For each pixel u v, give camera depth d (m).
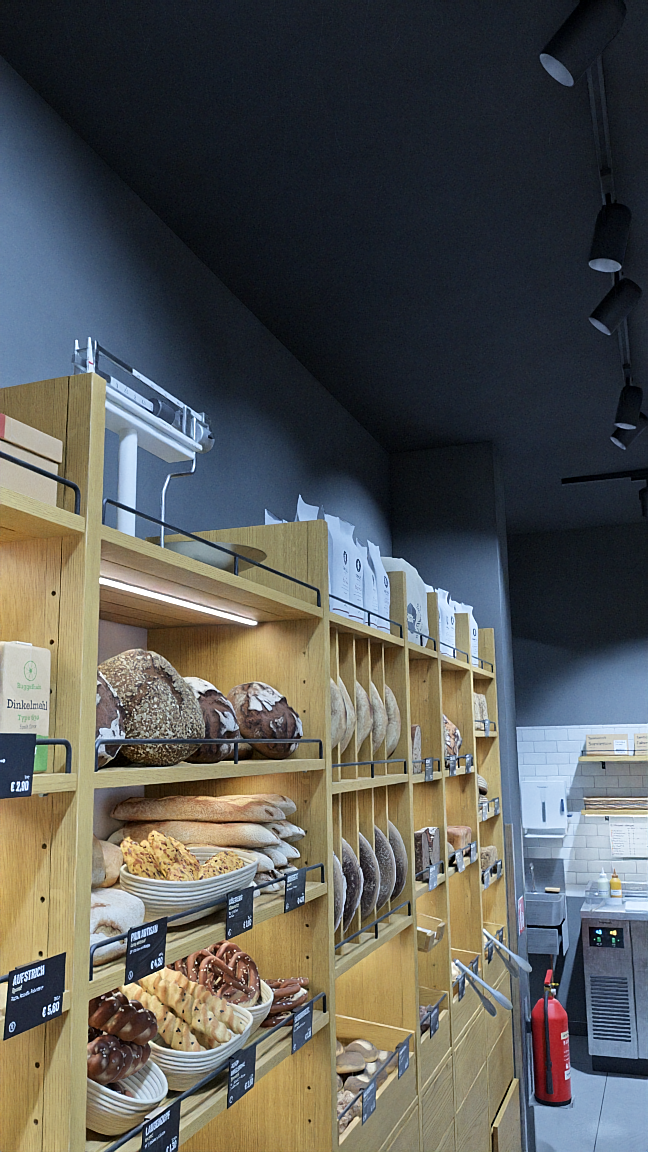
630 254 2.701
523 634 6.239
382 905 2.390
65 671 1.190
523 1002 4.005
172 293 2.517
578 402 3.891
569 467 4.820
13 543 1.255
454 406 3.919
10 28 1.804
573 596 6.163
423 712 3.089
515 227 2.552
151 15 1.780
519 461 4.705
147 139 2.153
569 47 1.595
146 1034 1.347
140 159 2.227
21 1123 1.103
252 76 1.953
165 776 1.360
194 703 1.521
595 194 2.399
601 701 5.986
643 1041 4.941
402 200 2.417
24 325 1.889
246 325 2.986
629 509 5.721
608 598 6.081
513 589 6.314
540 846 5.968
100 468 1.257
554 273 2.808
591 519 5.968
